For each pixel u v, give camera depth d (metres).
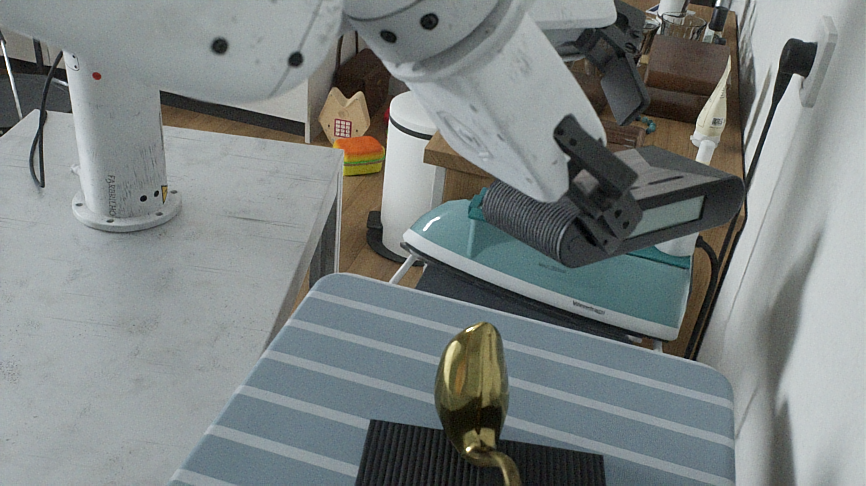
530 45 0.387
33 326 0.846
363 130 2.893
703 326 1.282
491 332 0.580
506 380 0.604
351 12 0.373
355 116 2.872
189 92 0.277
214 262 0.965
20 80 2.229
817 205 0.777
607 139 1.271
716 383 0.711
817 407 0.631
